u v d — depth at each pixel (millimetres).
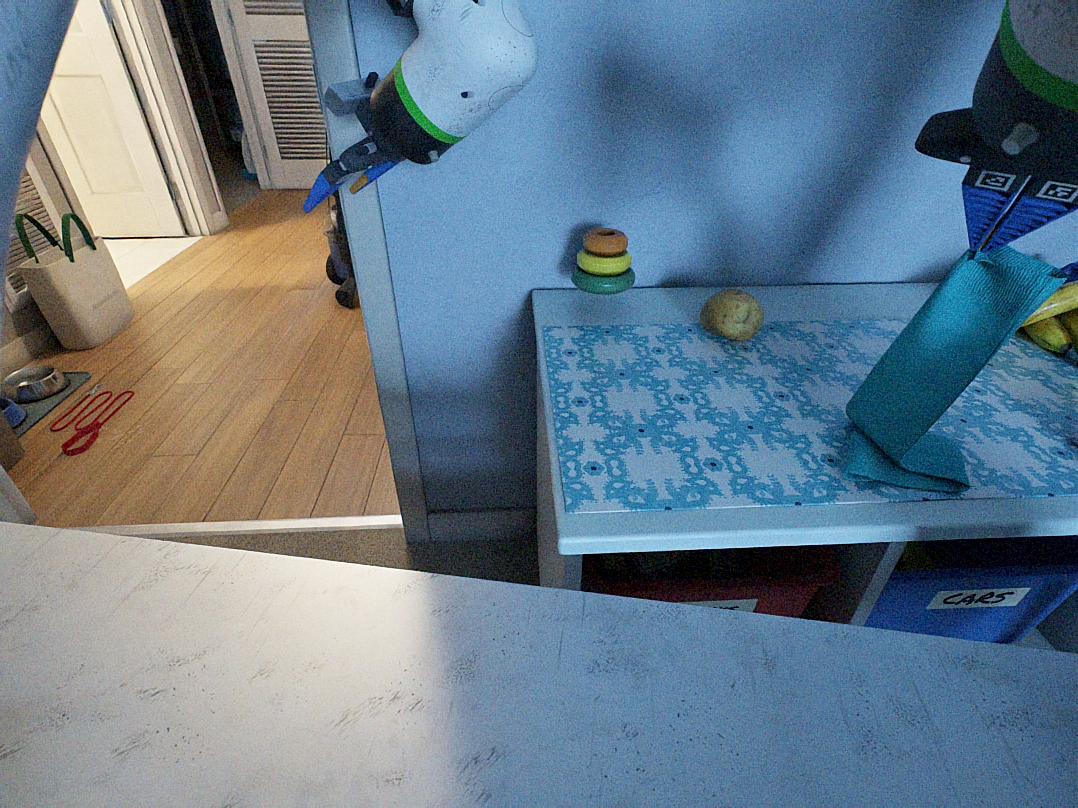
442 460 1191
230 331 2217
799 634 433
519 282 978
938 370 510
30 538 512
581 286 842
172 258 2917
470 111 605
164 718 379
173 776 350
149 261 2877
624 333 825
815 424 635
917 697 393
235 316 2333
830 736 371
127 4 2631
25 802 338
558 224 925
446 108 600
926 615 671
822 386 703
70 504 1408
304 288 2590
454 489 1239
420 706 386
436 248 936
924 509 525
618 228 935
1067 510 525
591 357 763
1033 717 382
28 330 2012
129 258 2912
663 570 717
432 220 910
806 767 355
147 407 1769
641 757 359
